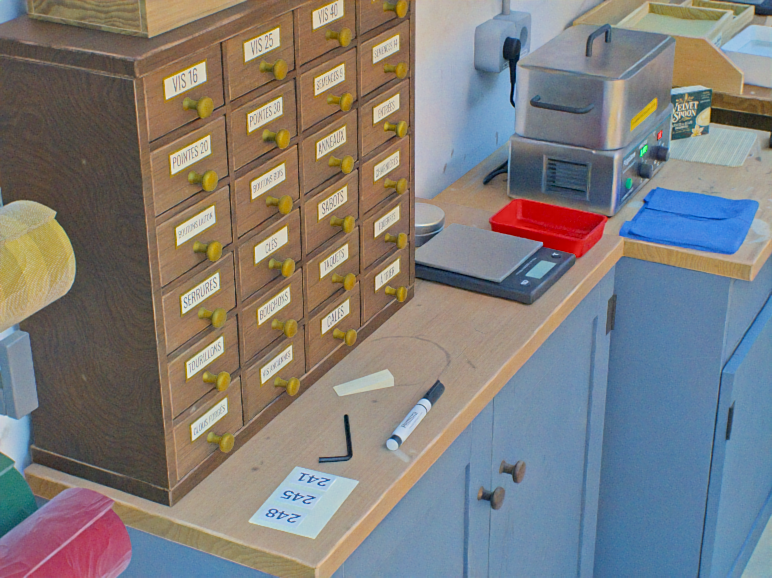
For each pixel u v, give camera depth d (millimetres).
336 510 1466
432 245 1997
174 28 1345
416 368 1738
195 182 1379
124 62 1264
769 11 3186
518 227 2041
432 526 1683
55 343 1455
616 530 2443
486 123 2568
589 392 2151
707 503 2335
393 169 1776
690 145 2579
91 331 1423
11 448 1553
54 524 1249
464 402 1664
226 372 1471
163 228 1357
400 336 1814
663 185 2412
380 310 1830
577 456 2169
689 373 2252
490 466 1802
